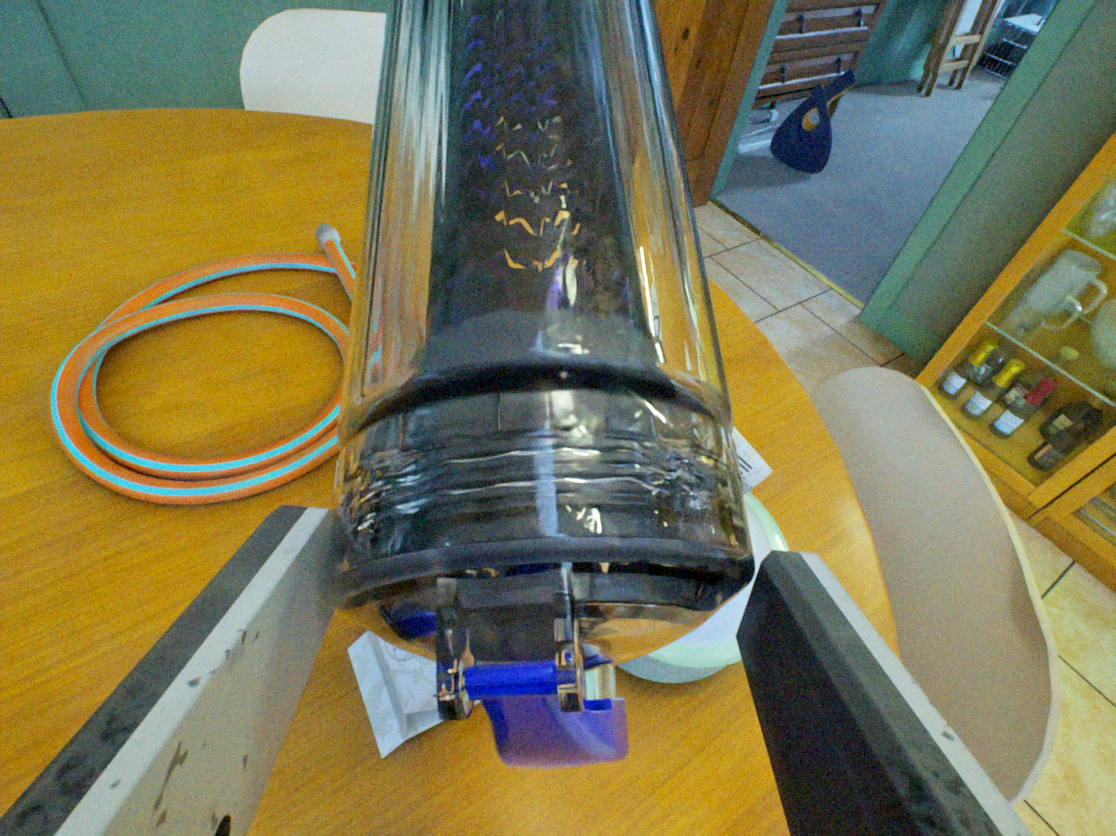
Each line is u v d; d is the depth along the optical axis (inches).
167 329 20.83
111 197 25.33
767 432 21.29
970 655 17.25
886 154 112.58
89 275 22.08
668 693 14.98
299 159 29.24
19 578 14.79
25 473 16.63
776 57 91.15
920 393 21.17
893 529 21.13
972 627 17.47
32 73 45.41
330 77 39.72
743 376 23.07
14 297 20.89
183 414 18.59
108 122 29.21
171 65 50.26
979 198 61.25
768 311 75.39
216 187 26.80
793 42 91.09
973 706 16.65
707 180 86.49
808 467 20.46
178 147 28.55
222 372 19.89
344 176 28.76
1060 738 44.90
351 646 14.58
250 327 21.40
